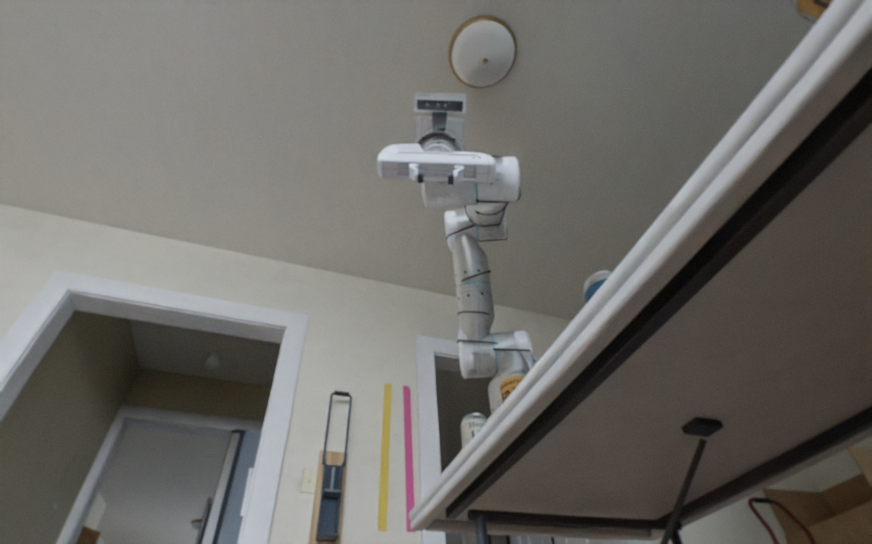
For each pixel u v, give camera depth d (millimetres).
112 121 2286
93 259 2552
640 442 859
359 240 2922
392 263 3077
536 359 3137
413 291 3235
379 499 2160
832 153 395
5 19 1930
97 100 2207
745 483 1001
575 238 2994
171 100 2228
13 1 1884
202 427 3818
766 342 642
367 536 2030
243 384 4213
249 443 2872
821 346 658
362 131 2396
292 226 2817
